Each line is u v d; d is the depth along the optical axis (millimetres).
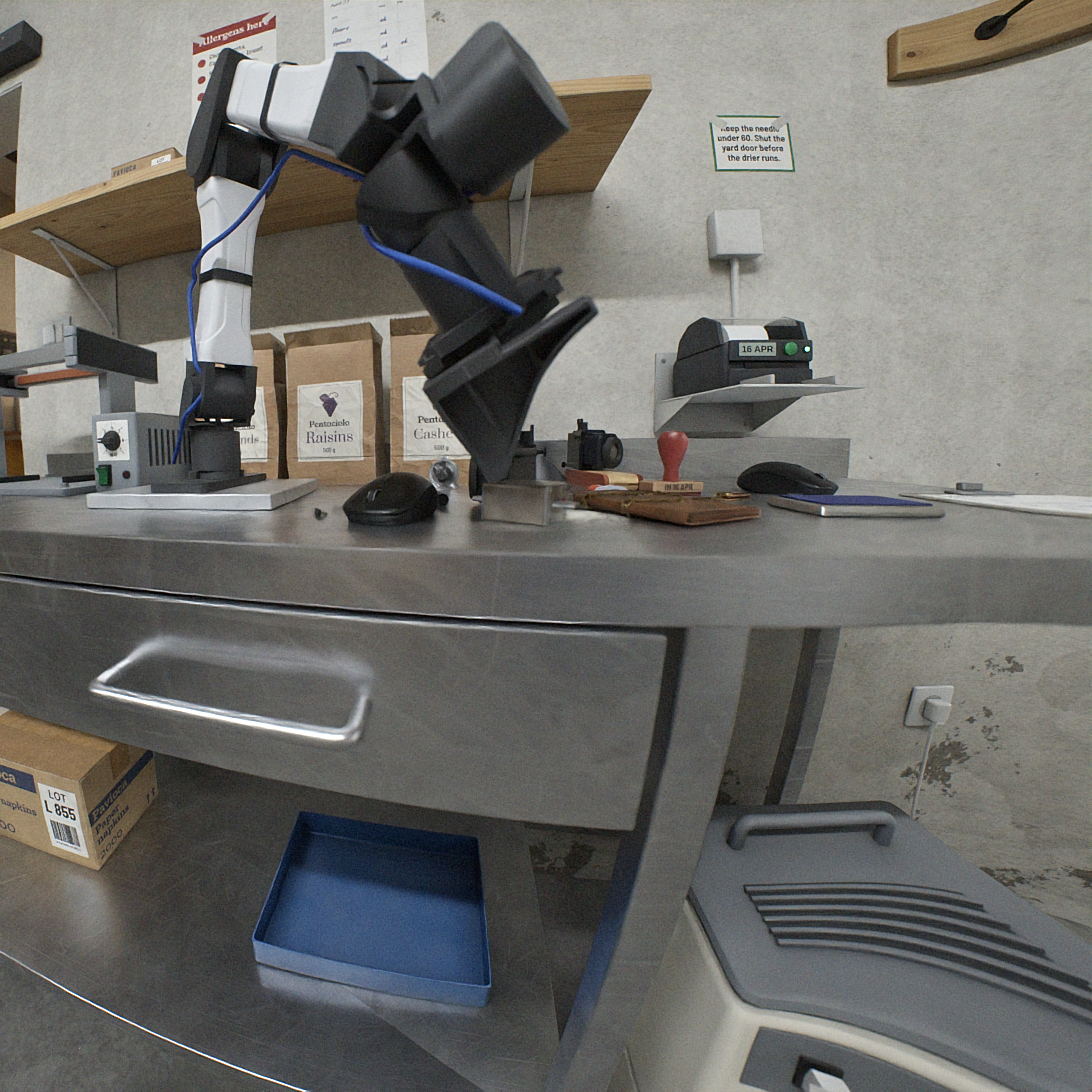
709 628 220
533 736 227
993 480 525
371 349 661
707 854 377
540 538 255
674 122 627
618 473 517
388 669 246
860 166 542
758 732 687
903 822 342
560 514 307
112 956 513
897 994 221
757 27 556
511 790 233
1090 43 445
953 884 278
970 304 512
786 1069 227
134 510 430
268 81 333
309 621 257
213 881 650
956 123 487
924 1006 216
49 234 774
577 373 725
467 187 227
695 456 670
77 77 946
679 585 202
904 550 175
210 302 454
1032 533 181
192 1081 477
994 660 542
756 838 380
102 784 685
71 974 479
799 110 559
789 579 186
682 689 227
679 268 658
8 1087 434
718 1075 245
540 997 446
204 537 285
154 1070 487
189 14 847
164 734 300
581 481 576
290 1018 444
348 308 825
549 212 706
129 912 586
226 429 512
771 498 345
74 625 313
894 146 519
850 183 552
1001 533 186
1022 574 148
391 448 660
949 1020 210
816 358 608
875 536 209
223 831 756
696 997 286
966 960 234
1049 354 484
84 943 527
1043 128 461
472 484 398
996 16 450
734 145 603
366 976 476
